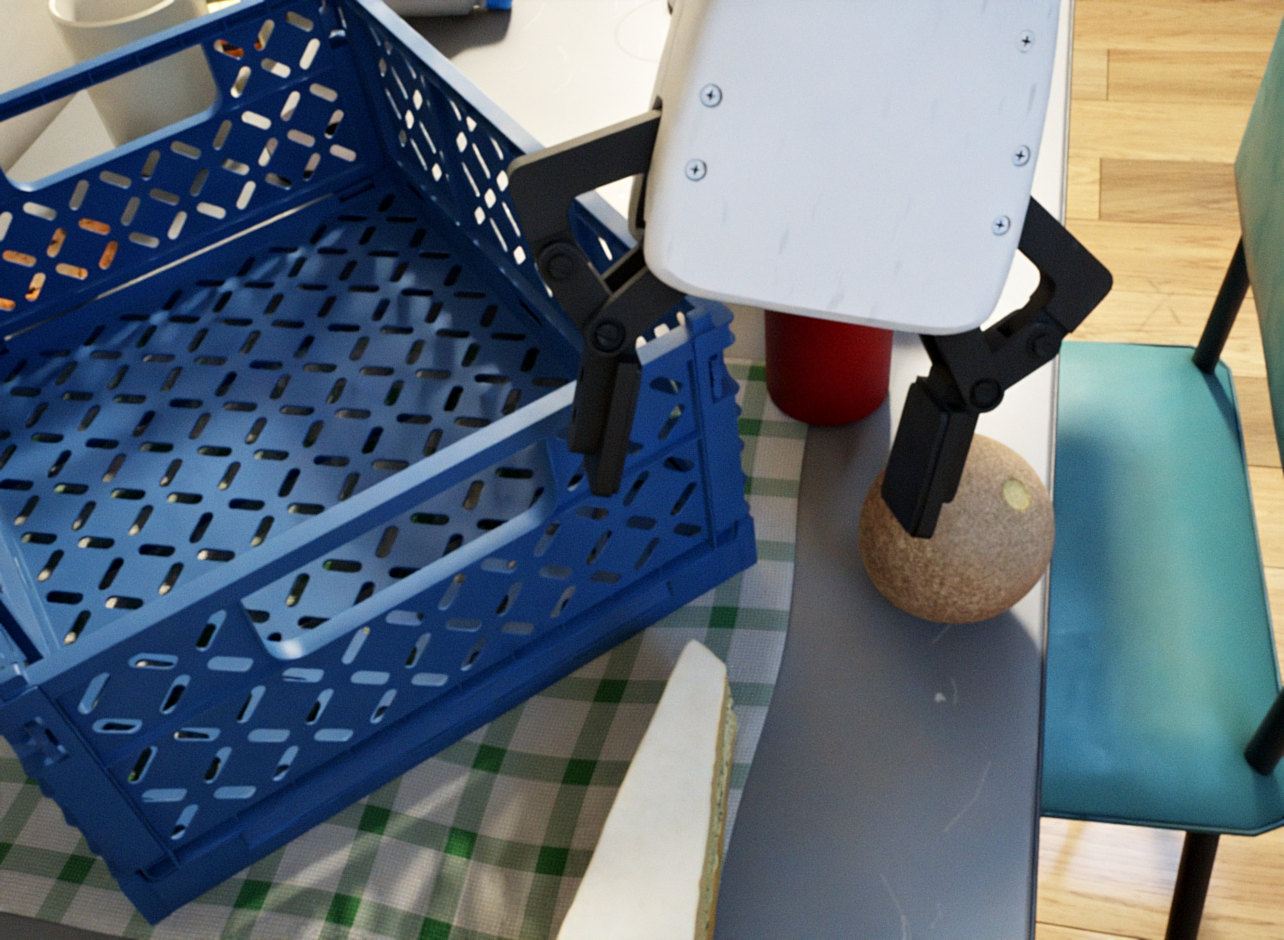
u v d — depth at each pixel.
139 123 0.748
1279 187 0.724
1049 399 0.585
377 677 0.511
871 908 0.441
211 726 0.427
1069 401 0.938
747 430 0.590
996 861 0.447
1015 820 0.456
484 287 0.662
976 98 0.338
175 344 0.658
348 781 0.480
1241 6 2.115
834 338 0.548
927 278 0.357
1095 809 0.762
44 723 0.383
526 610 0.481
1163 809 0.754
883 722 0.487
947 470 0.386
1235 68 2.004
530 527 0.452
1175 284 1.704
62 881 0.477
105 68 0.617
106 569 0.564
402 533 0.559
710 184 0.339
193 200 0.673
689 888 0.402
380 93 0.678
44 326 0.664
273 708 0.438
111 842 0.426
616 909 0.399
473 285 0.664
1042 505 0.474
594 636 0.511
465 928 0.450
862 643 0.510
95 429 0.623
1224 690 0.780
